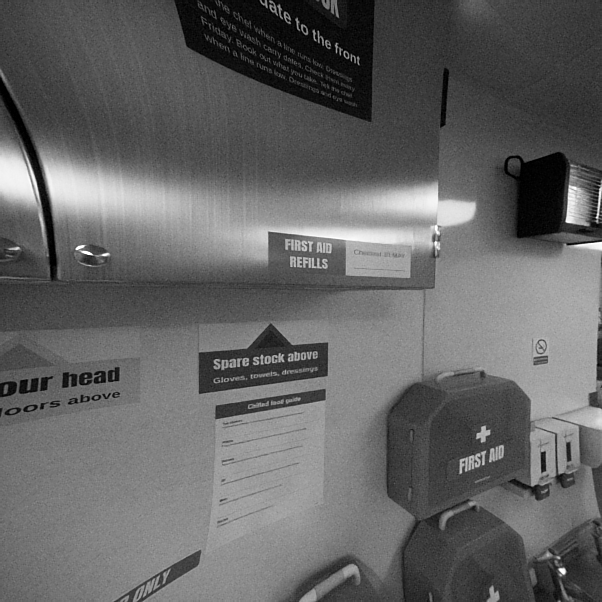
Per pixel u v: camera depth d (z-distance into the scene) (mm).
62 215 319
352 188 473
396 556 882
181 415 610
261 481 690
